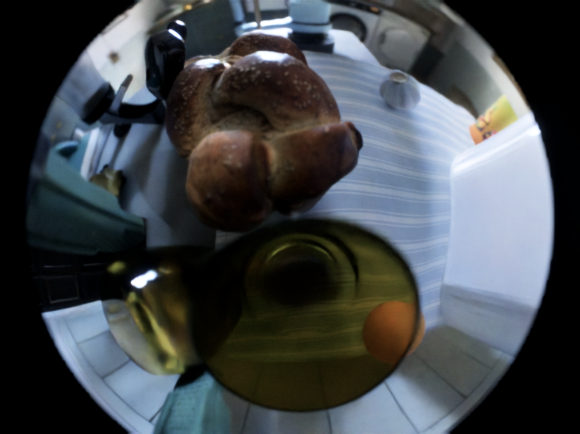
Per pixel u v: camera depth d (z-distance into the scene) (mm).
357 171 127
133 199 132
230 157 65
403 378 119
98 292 53
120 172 123
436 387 66
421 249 119
